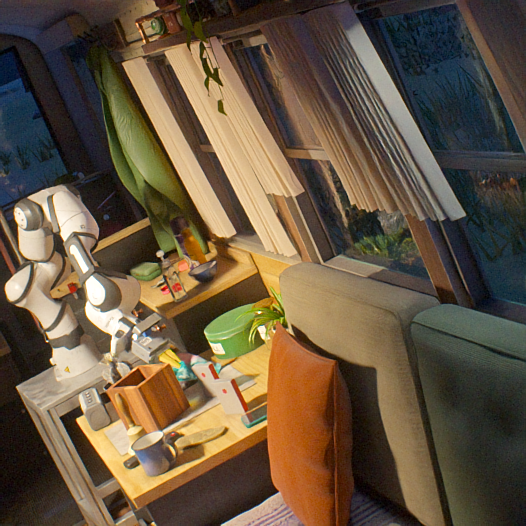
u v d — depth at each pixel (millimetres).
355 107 2053
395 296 2046
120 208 5046
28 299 3503
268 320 3201
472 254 2143
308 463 2156
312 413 2137
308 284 2374
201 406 2865
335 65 2035
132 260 4027
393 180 2075
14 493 4473
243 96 2652
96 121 4857
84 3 3799
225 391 2716
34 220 3310
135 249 4031
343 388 2134
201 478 2534
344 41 1930
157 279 3747
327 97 2140
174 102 3558
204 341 3354
